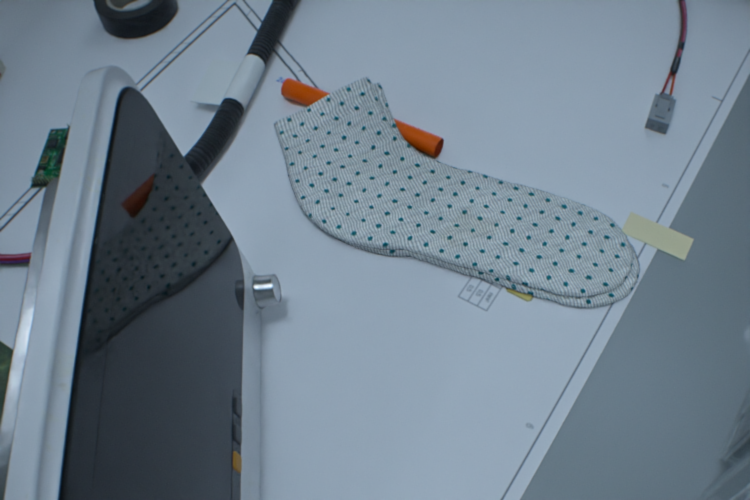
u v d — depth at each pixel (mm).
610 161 472
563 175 467
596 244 437
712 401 400
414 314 425
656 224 450
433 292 431
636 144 479
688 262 439
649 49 519
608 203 457
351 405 401
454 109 493
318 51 521
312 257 443
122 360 243
